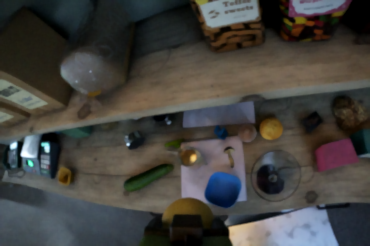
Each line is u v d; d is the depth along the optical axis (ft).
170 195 1.953
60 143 2.991
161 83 1.087
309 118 1.573
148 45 1.273
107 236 5.083
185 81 1.029
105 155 2.480
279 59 0.870
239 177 1.769
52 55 1.235
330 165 1.259
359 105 1.399
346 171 1.354
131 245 4.717
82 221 5.624
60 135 3.073
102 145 2.564
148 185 2.087
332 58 0.753
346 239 2.985
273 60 0.881
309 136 1.636
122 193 2.167
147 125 2.397
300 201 1.448
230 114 2.024
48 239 5.893
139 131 2.212
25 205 7.197
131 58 1.286
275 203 1.542
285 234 1.702
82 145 2.730
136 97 1.119
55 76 1.275
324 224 1.570
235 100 0.934
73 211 5.929
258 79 0.876
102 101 1.228
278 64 0.863
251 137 1.769
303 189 1.480
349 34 0.757
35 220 6.560
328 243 1.493
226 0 0.672
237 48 0.958
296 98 1.823
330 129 1.558
